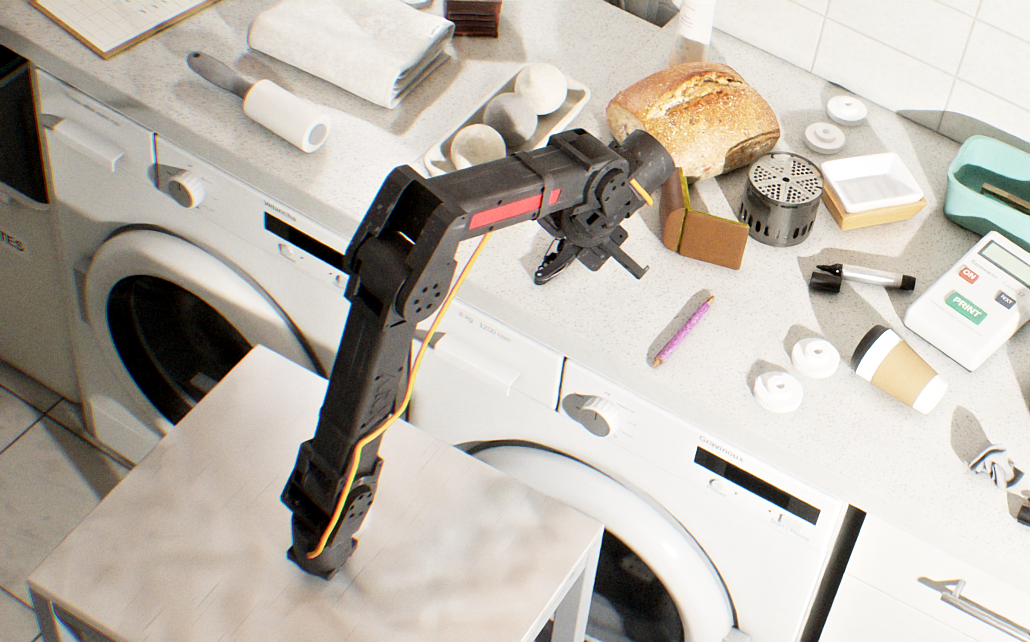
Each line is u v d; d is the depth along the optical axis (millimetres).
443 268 1456
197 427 1722
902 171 2120
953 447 1854
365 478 1577
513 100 2009
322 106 2029
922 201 2098
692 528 2012
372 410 1525
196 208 2079
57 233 2316
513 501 1752
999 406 1917
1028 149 2219
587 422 1934
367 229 1457
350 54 2036
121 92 1966
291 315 2131
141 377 2347
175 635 1537
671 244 1972
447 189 1467
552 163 1582
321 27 2066
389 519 1697
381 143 2004
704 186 2081
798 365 1883
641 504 2004
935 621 1940
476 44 2186
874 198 2099
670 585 2019
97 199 2187
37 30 2010
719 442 1887
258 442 1727
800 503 1884
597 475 2010
